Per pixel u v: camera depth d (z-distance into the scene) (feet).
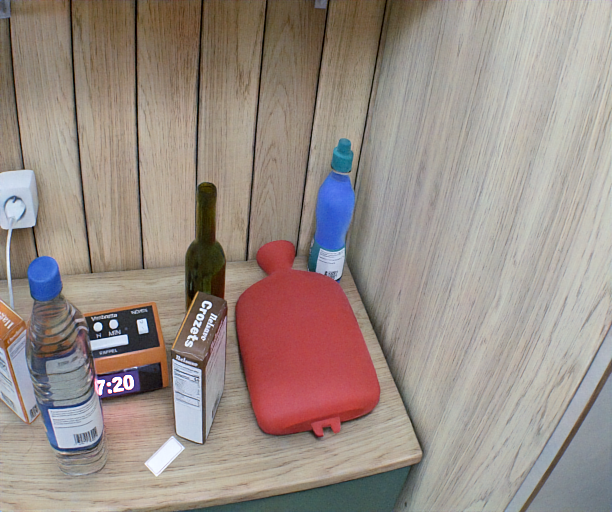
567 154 1.587
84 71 2.447
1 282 2.863
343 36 2.746
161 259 3.163
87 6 2.286
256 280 3.219
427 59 2.404
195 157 2.884
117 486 2.187
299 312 2.783
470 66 2.079
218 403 2.565
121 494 2.165
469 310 2.197
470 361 2.200
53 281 1.715
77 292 2.924
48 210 2.771
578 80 1.505
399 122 2.722
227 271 3.234
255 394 2.502
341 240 3.099
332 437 2.550
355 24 2.727
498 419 2.009
